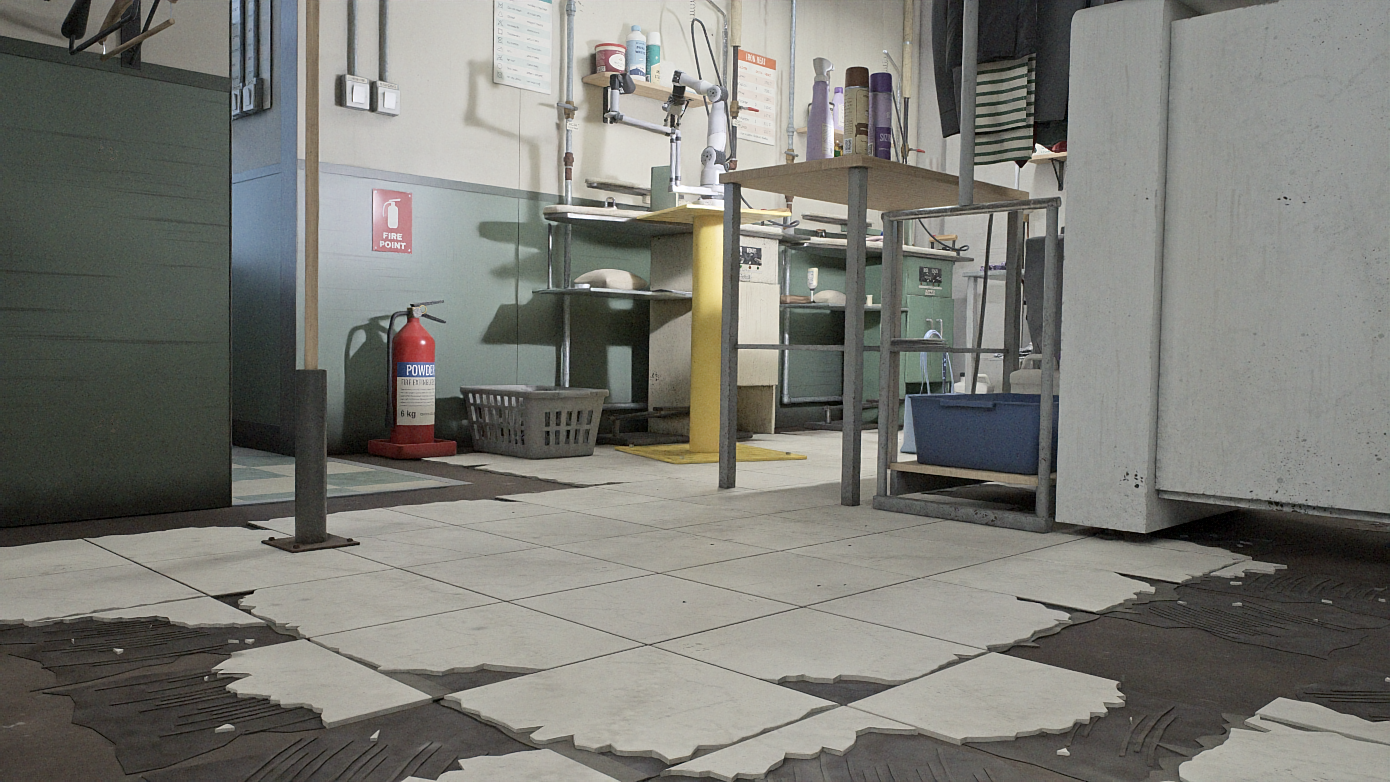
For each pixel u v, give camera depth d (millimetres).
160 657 1398
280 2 3778
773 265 4700
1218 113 2206
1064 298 2403
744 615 1649
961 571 2005
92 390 2392
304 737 1132
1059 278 3267
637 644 1478
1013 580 1934
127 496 2452
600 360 4688
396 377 3819
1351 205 2040
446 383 4154
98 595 1703
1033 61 2608
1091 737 1169
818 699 1260
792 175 2934
